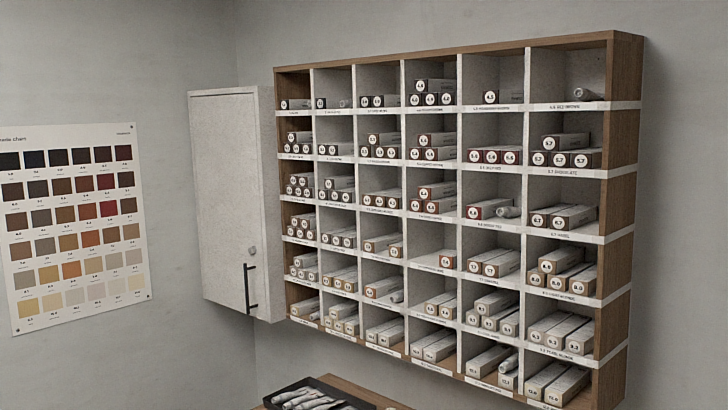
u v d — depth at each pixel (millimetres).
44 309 1727
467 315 1364
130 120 1863
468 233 1364
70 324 1790
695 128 1132
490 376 1383
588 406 1235
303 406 1731
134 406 1970
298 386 1896
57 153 1710
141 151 1900
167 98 1947
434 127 1497
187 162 2024
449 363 1459
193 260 2080
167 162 1970
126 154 1861
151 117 1913
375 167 1591
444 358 1483
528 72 1171
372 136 1489
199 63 2020
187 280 2070
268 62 2005
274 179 1789
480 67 1331
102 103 1794
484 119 1365
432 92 1379
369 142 1500
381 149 1475
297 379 2156
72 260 1772
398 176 1661
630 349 1283
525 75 1177
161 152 1951
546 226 1195
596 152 1124
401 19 1585
